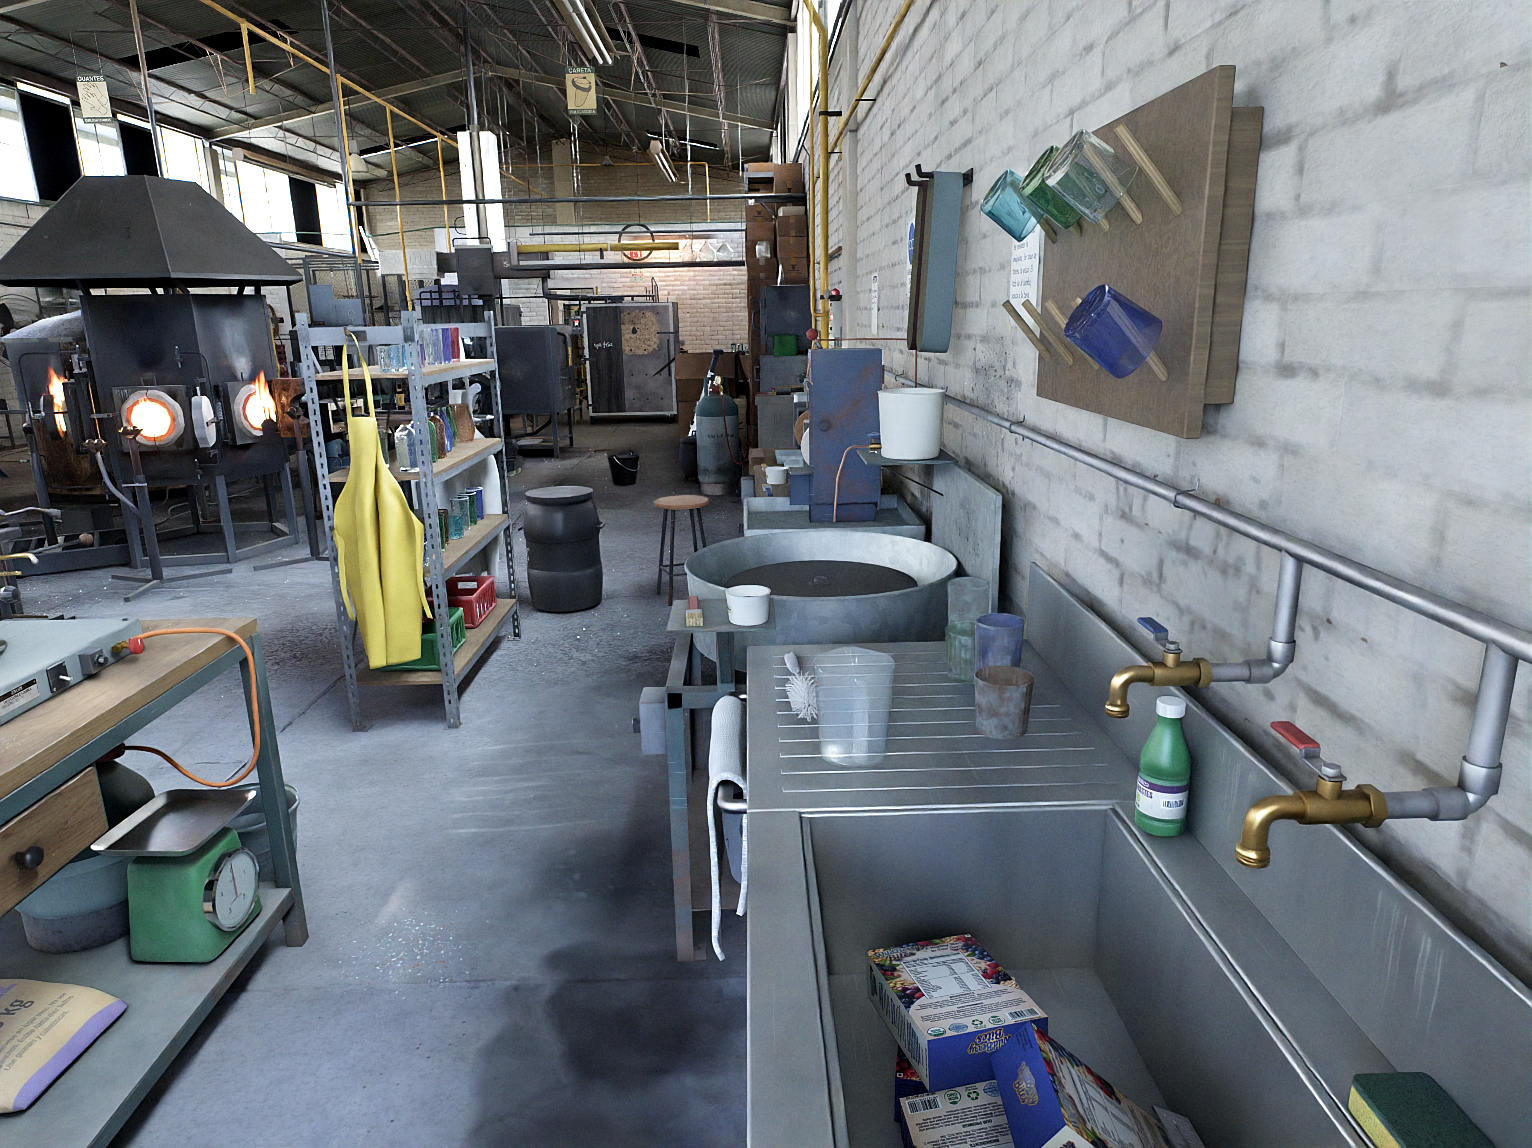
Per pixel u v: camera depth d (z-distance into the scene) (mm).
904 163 3691
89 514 6864
